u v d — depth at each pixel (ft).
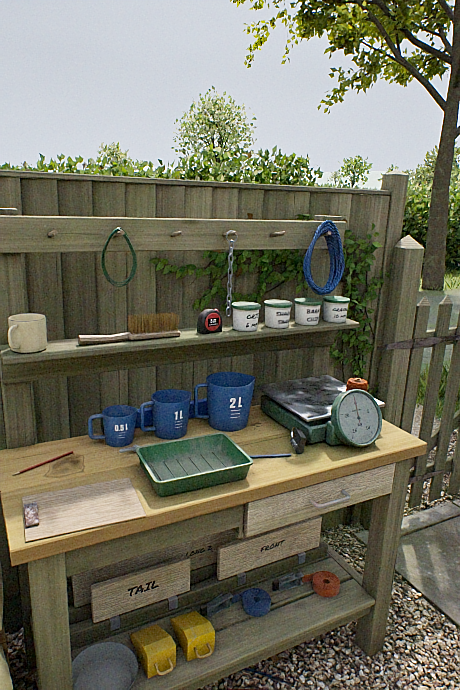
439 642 5.842
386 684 5.305
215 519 4.111
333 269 5.422
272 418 5.454
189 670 4.517
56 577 3.560
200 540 5.439
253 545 5.457
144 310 5.481
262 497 4.197
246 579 5.518
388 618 6.145
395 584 6.715
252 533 4.283
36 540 3.410
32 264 4.844
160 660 4.433
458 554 7.331
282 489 4.278
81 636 4.718
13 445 4.600
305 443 4.921
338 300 5.462
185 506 3.860
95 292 5.163
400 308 6.832
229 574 5.405
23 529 3.516
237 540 5.394
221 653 4.698
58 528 3.520
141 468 4.357
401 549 7.388
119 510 3.746
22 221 4.101
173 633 4.893
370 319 6.943
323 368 6.085
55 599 3.603
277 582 5.447
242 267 5.807
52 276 4.935
